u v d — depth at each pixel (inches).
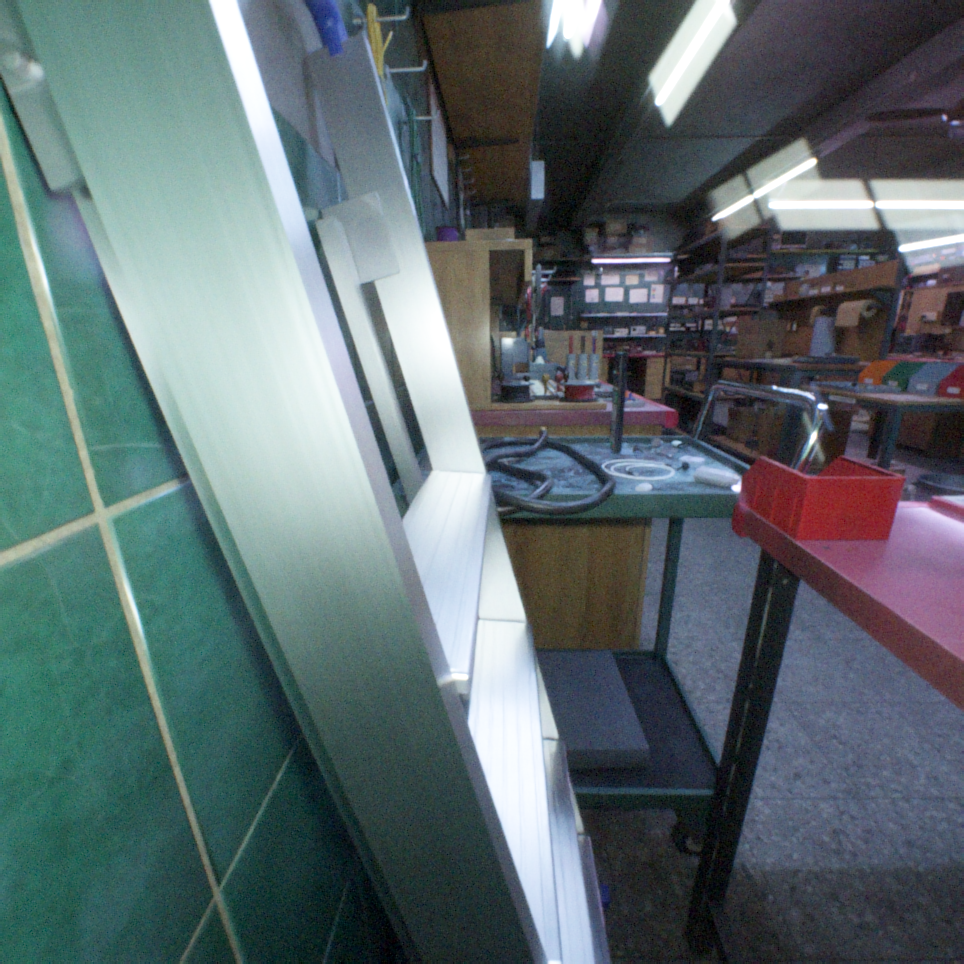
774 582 21.25
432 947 9.37
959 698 11.75
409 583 7.32
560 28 76.75
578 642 50.44
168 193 5.70
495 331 98.84
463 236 81.40
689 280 181.97
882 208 245.88
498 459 32.70
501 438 41.25
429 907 9.02
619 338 317.74
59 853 7.35
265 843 13.93
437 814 8.31
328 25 16.26
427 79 43.22
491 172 77.34
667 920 31.81
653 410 42.10
